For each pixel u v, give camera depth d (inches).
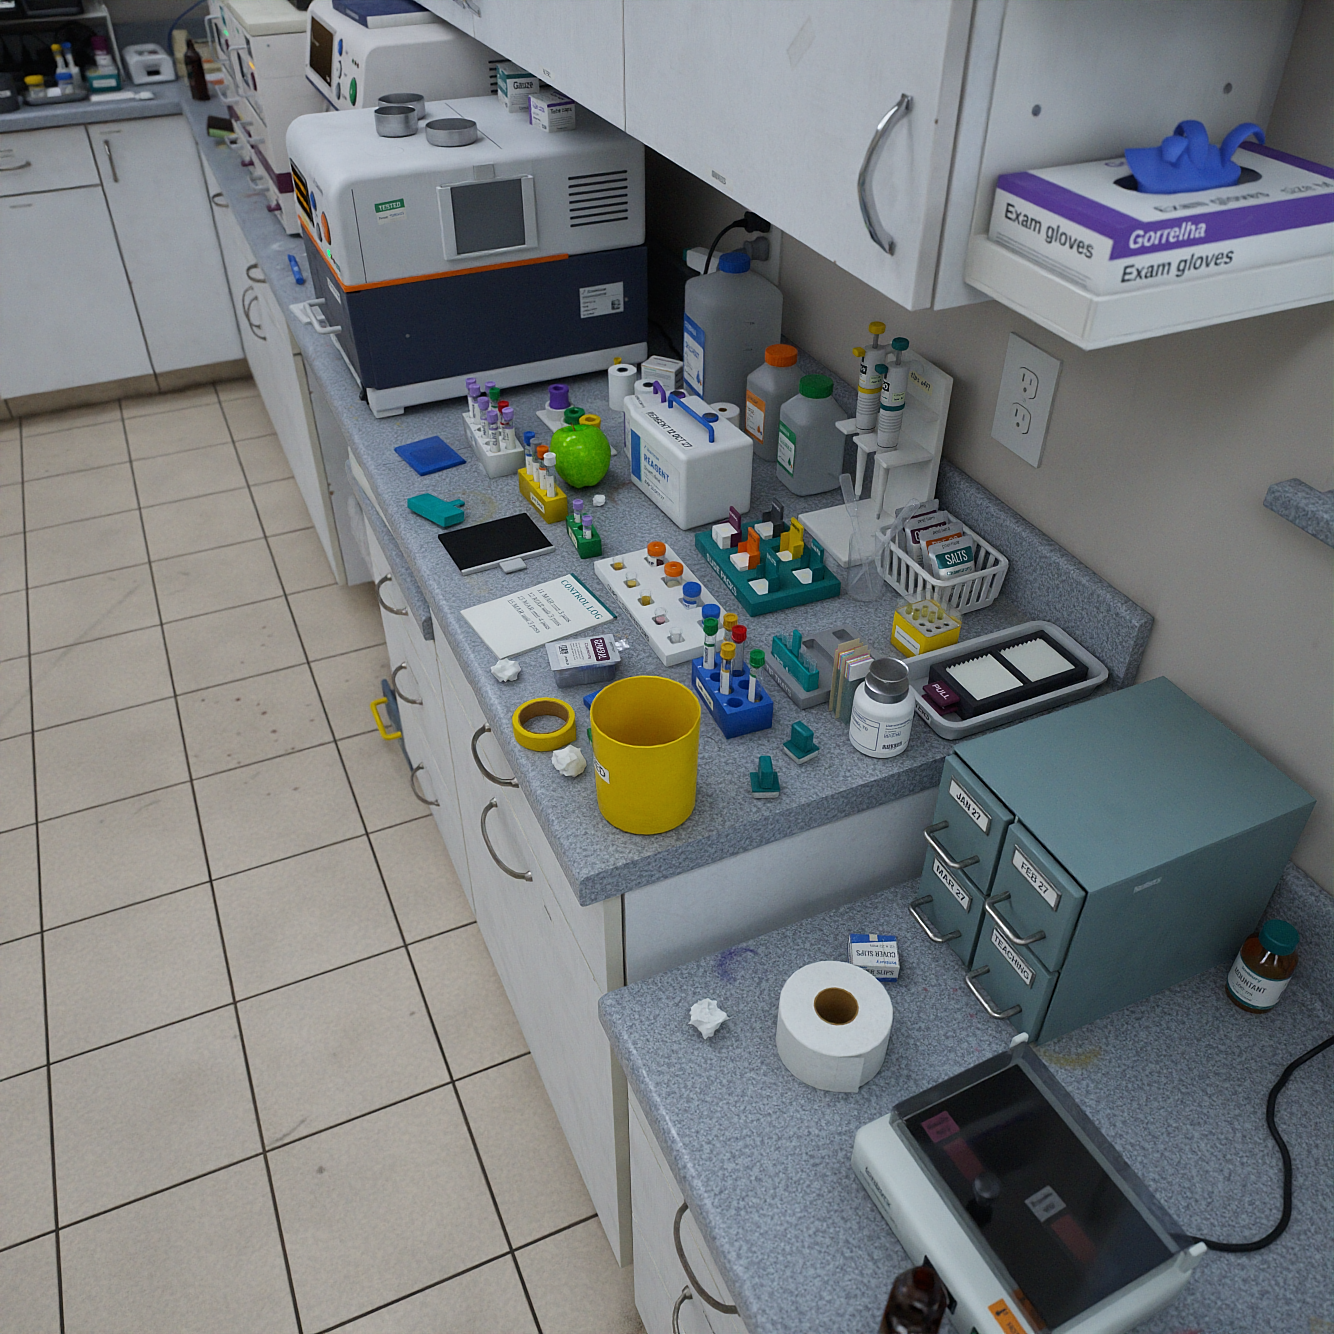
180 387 153.65
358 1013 78.98
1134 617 47.35
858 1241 36.60
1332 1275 35.74
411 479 63.58
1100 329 31.27
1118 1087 40.81
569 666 48.99
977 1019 42.98
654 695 43.74
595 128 67.36
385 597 79.97
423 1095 74.24
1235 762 41.61
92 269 137.55
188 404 150.37
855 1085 40.33
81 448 141.09
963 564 53.19
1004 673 48.89
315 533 126.24
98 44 133.40
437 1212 68.33
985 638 50.66
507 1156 71.07
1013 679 48.75
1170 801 40.07
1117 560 48.48
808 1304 35.11
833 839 46.91
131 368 145.73
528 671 50.64
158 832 91.87
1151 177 32.50
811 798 44.68
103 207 134.36
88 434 143.92
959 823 42.42
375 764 98.06
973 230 34.50
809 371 66.05
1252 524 41.68
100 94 132.01
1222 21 33.92
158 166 134.33
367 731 101.34
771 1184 38.05
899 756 46.53
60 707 103.58
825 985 41.54
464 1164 70.66
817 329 65.77
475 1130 72.39
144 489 133.45
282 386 112.23
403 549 59.86
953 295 35.71
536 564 57.14
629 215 67.96
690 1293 46.67
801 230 40.08
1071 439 49.16
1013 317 50.52
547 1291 64.87
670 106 46.76
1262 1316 34.81
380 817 93.27
